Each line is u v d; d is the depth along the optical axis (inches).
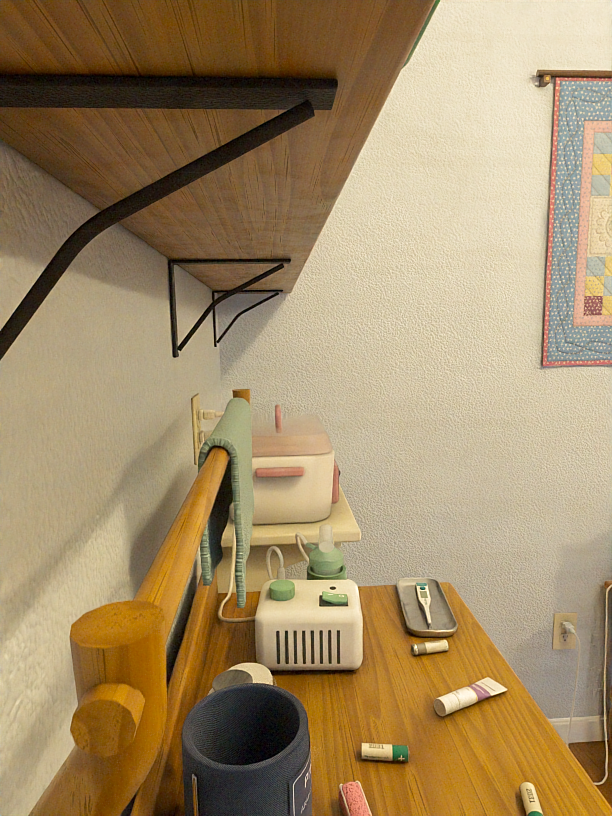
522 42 52.77
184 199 15.71
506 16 52.32
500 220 55.17
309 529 39.42
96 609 6.84
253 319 54.96
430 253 55.18
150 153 11.66
